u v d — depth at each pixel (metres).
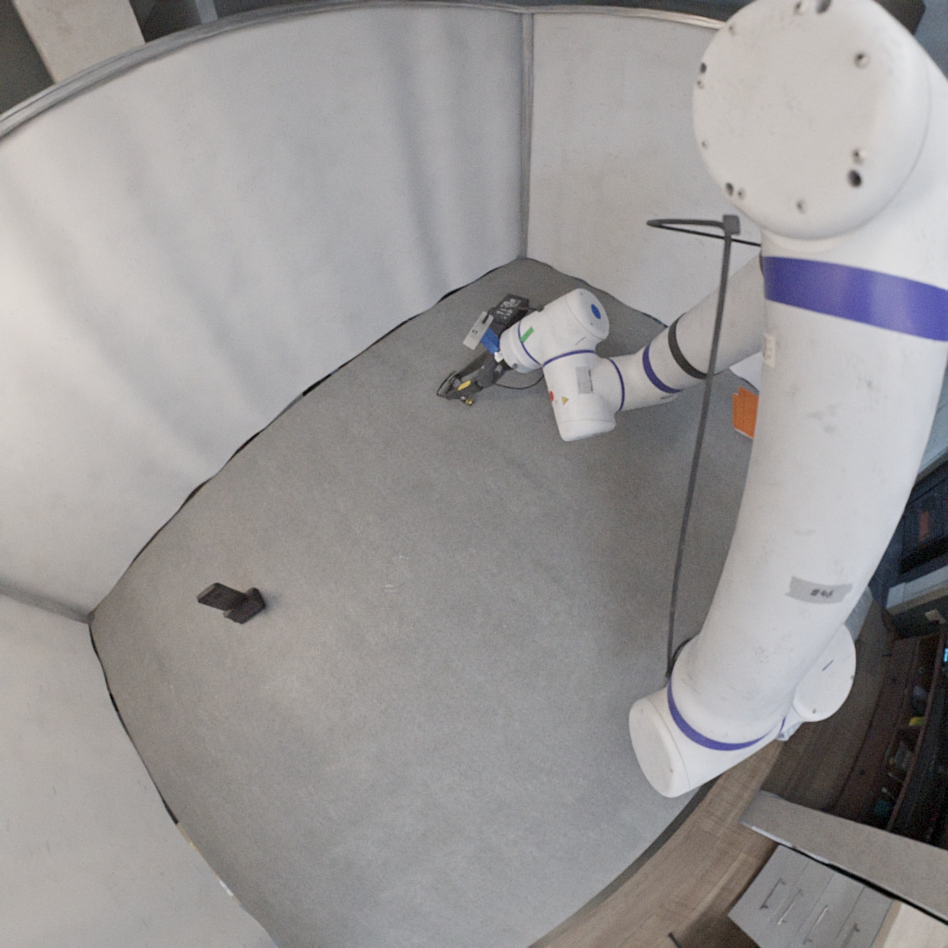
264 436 0.895
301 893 0.359
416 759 0.541
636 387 0.615
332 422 0.903
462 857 0.434
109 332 0.434
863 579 0.152
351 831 0.456
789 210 0.104
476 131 0.743
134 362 0.515
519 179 0.977
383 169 0.668
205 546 0.747
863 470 0.127
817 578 0.166
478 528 0.760
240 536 0.760
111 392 0.497
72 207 0.242
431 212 0.872
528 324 0.652
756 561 0.210
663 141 0.611
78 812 0.214
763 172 0.106
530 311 1.081
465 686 0.611
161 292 0.486
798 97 0.063
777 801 0.801
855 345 0.110
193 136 0.331
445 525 0.765
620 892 0.803
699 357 0.442
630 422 0.873
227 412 0.792
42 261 0.246
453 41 0.476
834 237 0.094
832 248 0.098
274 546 0.748
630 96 0.561
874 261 0.084
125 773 0.385
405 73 0.498
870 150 0.050
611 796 0.485
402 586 0.706
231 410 0.798
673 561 0.704
